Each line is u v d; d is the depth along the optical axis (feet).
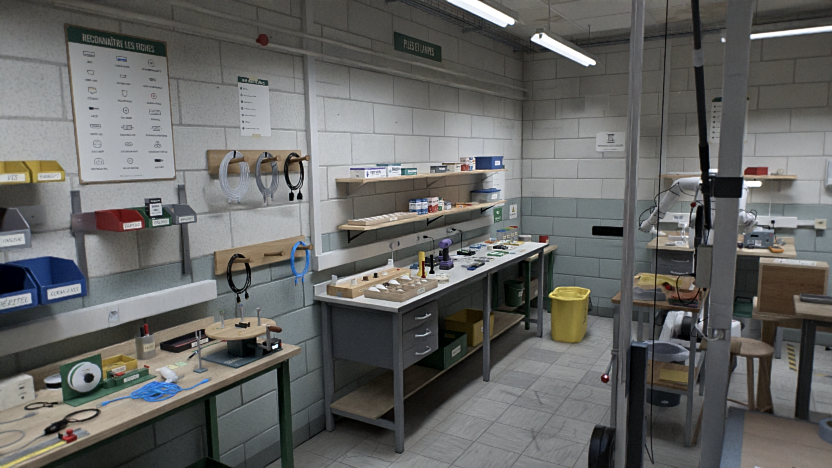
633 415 4.548
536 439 11.455
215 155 9.114
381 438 11.583
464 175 16.860
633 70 4.127
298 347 8.286
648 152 18.496
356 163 12.380
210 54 9.003
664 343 13.447
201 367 7.418
